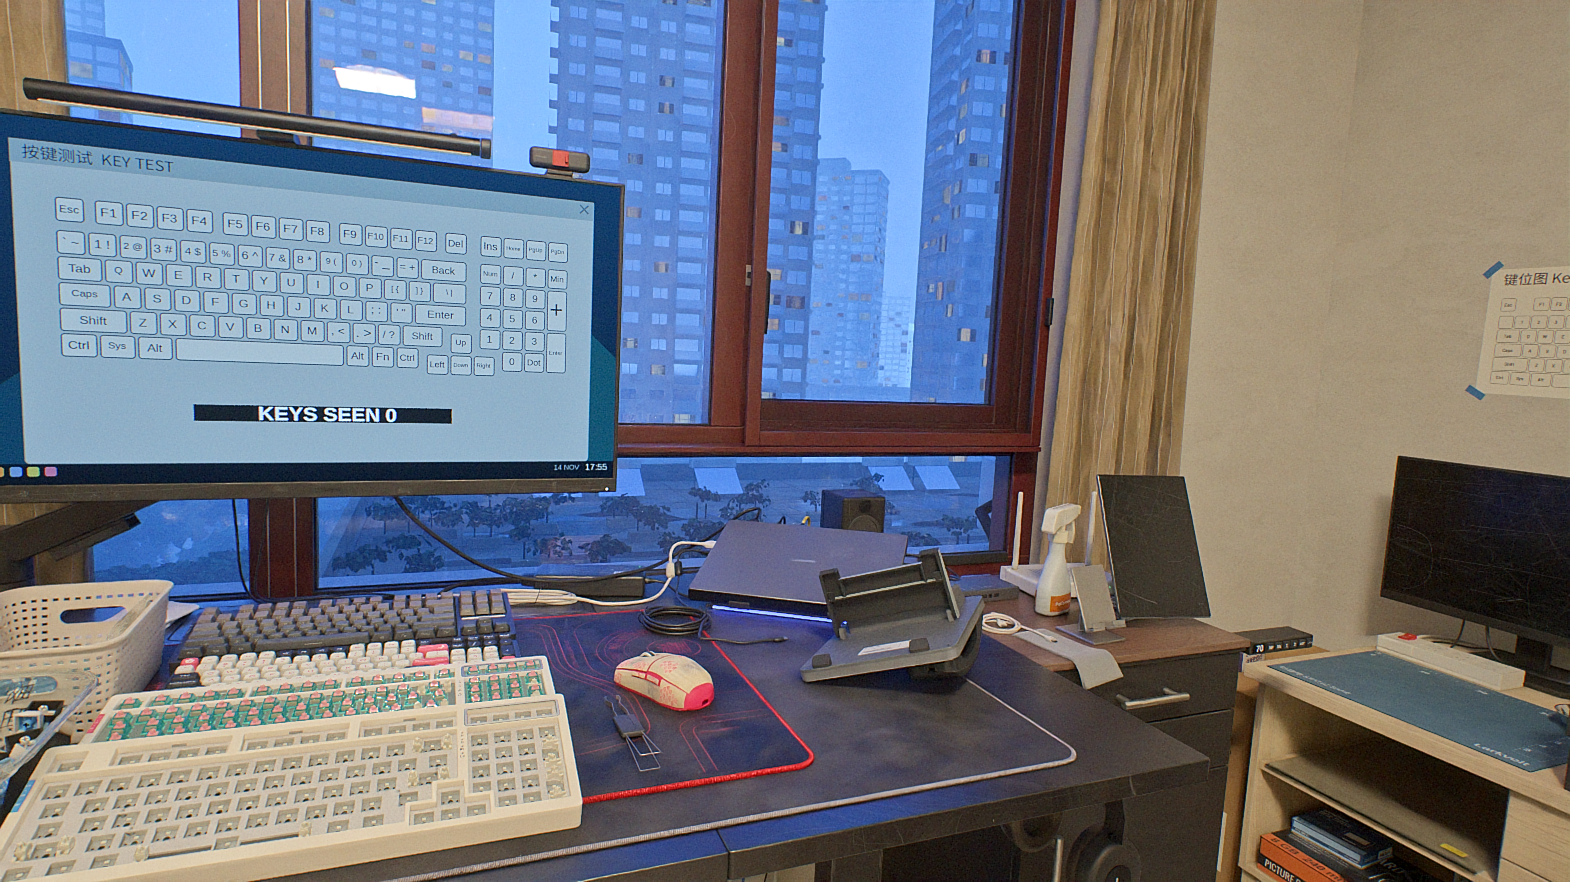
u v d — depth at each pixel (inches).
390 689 33.05
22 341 36.02
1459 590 69.36
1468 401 74.26
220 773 25.98
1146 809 53.06
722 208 63.86
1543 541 64.10
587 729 33.35
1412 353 78.56
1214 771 55.06
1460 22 74.97
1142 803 52.86
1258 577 86.75
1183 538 57.32
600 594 51.58
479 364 43.12
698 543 55.28
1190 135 71.32
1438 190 76.56
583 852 25.78
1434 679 64.22
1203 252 78.69
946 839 56.64
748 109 63.74
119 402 37.56
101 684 30.31
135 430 37.91
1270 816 67.70
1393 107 80.21
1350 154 83.99
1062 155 71.74
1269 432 84.87
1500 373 72.00
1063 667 48.59
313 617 40.77
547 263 43.80
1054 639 51.92
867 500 57.52
